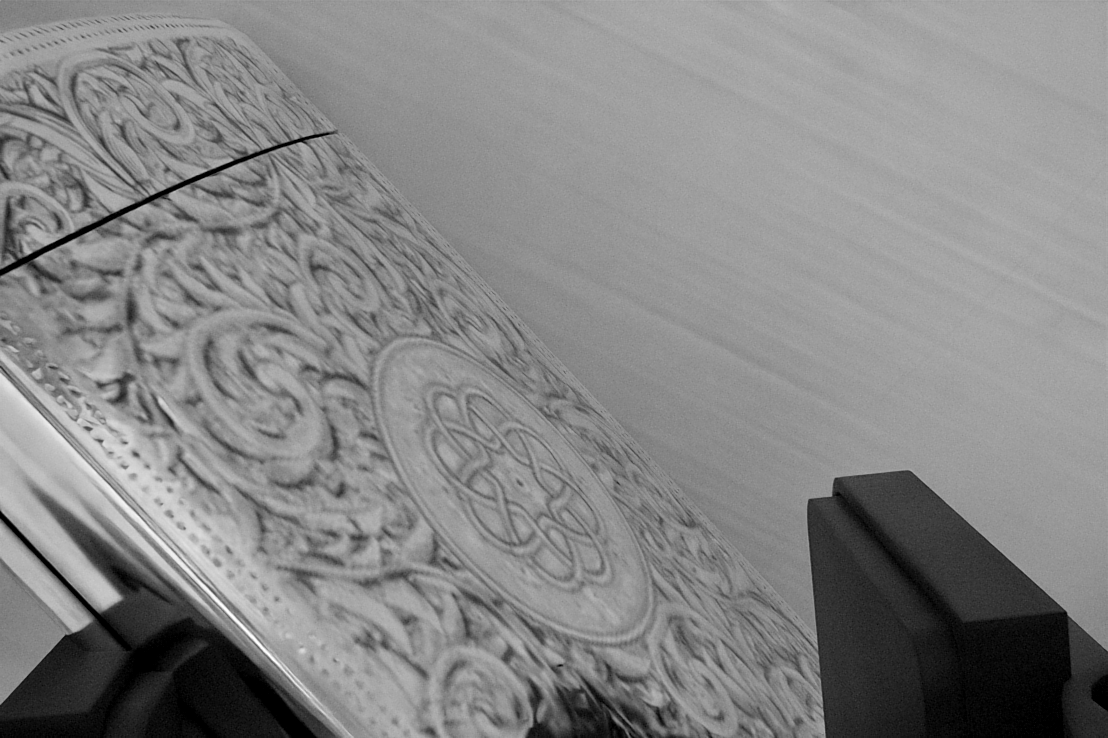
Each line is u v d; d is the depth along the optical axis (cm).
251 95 13.8
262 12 15.3
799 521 15.5
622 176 15.0
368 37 15.2
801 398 15.2
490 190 15.3
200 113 12.7
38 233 10.3
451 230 15.5
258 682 9.5
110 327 10.2
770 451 15.4
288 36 15.3
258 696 9.5
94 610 9.6
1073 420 14.7
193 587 9.5
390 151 15.4
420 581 10.7
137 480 9.6
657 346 15.4
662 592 13.0
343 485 10.8
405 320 12.9
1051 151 14.1
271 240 12.1
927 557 9.9
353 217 13.6
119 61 12.4
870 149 14.5
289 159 13.4
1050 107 14.0
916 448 15.1
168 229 11.3
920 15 14.1
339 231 13.1
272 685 9.5
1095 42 13.8
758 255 14.9
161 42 13.2
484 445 12.4
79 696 8.9
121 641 9.6
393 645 10.2
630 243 15.2
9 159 10.5
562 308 15.5
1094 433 14.7
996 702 8.7
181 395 10.3
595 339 15.5
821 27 14.3
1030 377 14.7
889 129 14.4
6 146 10.6
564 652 11.4
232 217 12.0
